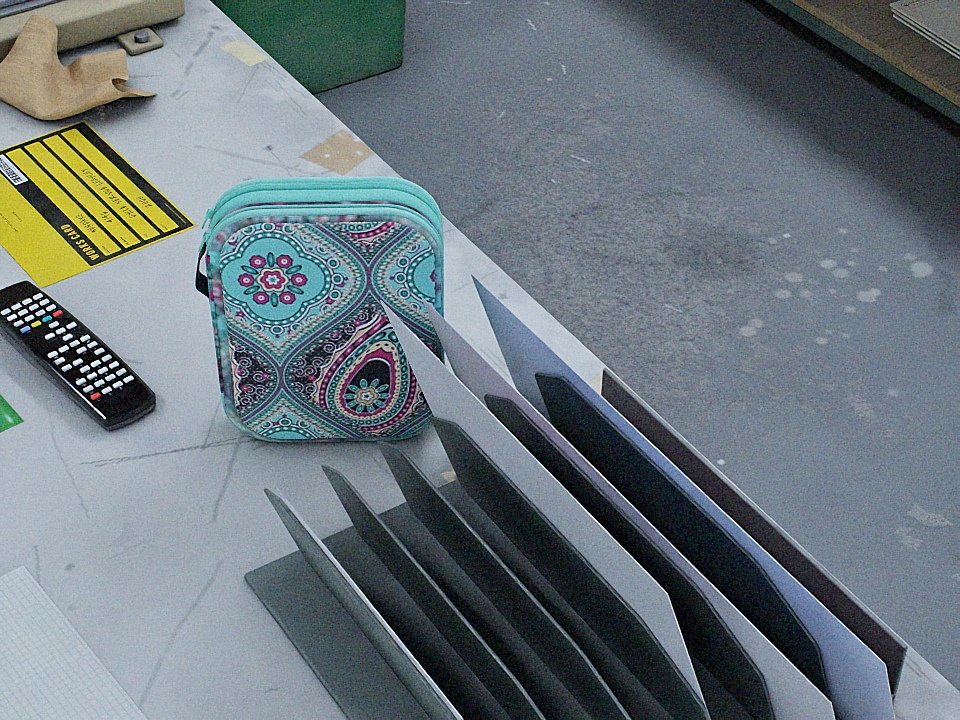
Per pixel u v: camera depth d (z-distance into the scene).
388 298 1.223
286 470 1.292
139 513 1.257
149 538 1.238
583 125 3.127
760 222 2.905
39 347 1.364
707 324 2.699
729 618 1.022
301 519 1.055
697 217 2.914
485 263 1.487
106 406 1.321
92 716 1.117
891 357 2.642
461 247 1.504
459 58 3.301
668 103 3.185
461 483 1.262
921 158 3.054
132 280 1.465
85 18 1.726
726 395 2.573
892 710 1.007
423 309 1.230
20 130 1.639
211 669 1.148
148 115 1.660
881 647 1.120
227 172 1.588
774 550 1.188
